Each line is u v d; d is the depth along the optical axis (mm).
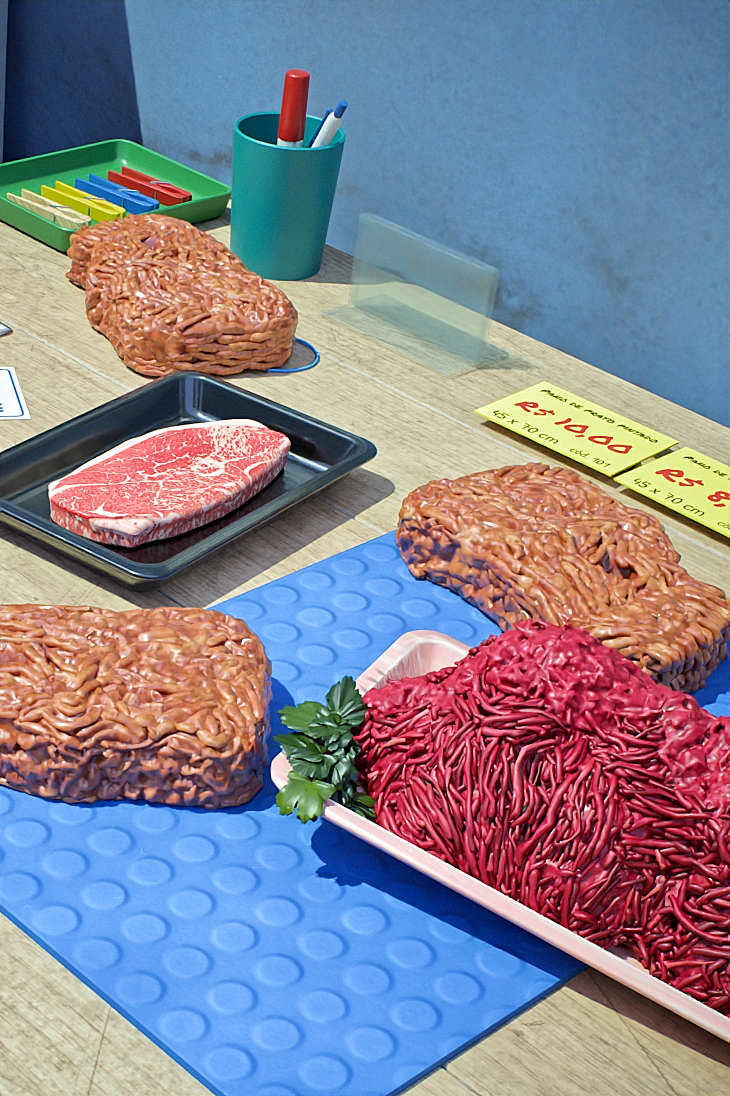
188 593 1042
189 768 871
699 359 1297
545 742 817
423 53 1390
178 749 866
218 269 1307
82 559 1042
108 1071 750
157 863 849
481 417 1244
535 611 997
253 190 1373
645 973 782
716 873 784
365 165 1460
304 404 1241
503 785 811
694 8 1225
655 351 1321
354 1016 780
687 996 775
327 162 1363
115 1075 749
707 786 804
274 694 963
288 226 1379
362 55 1431
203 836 867
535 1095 757
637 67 1267
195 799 878
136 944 805
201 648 926
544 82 1322
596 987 810
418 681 869
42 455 1118
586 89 1300
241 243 1400
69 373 1252
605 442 1207
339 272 1424
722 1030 765
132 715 870
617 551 1024
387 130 1435
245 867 851
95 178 1509
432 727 841
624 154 1293
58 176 1525
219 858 855
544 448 1215
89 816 872
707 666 997
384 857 864
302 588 1048
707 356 1292
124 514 1064
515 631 856
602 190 1314
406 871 857
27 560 1058
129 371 1261
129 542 1064
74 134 1692
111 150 1556
